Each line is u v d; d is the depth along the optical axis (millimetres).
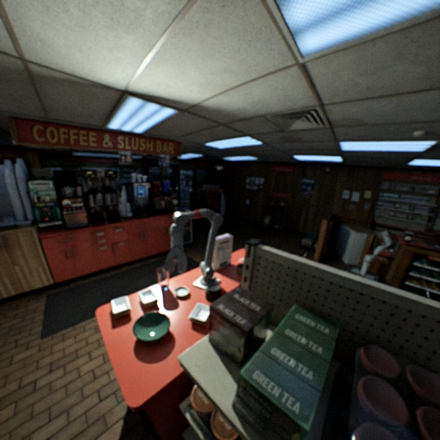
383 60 625
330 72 786
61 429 697
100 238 2262
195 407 391
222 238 1246
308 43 609
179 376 518
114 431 741
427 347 249
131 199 2694
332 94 1003
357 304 340
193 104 1384
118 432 740
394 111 1042
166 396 518
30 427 671
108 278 2314
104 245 2330
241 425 251
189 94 1193
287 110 1381
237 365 371
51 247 1778
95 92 1055
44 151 1899
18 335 1183
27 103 1077
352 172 3789
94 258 2244
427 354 249
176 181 5686
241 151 3887
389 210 3361
